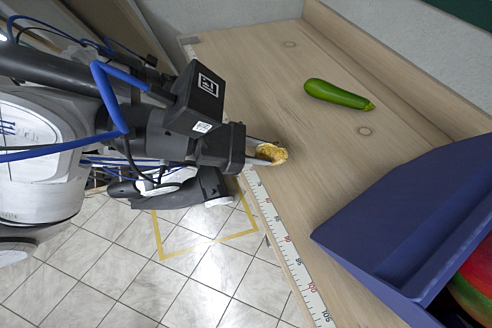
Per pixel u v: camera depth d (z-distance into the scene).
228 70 0.463
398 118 0.381
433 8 0.305
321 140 0.353
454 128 0.341
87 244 1.005
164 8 0.486
